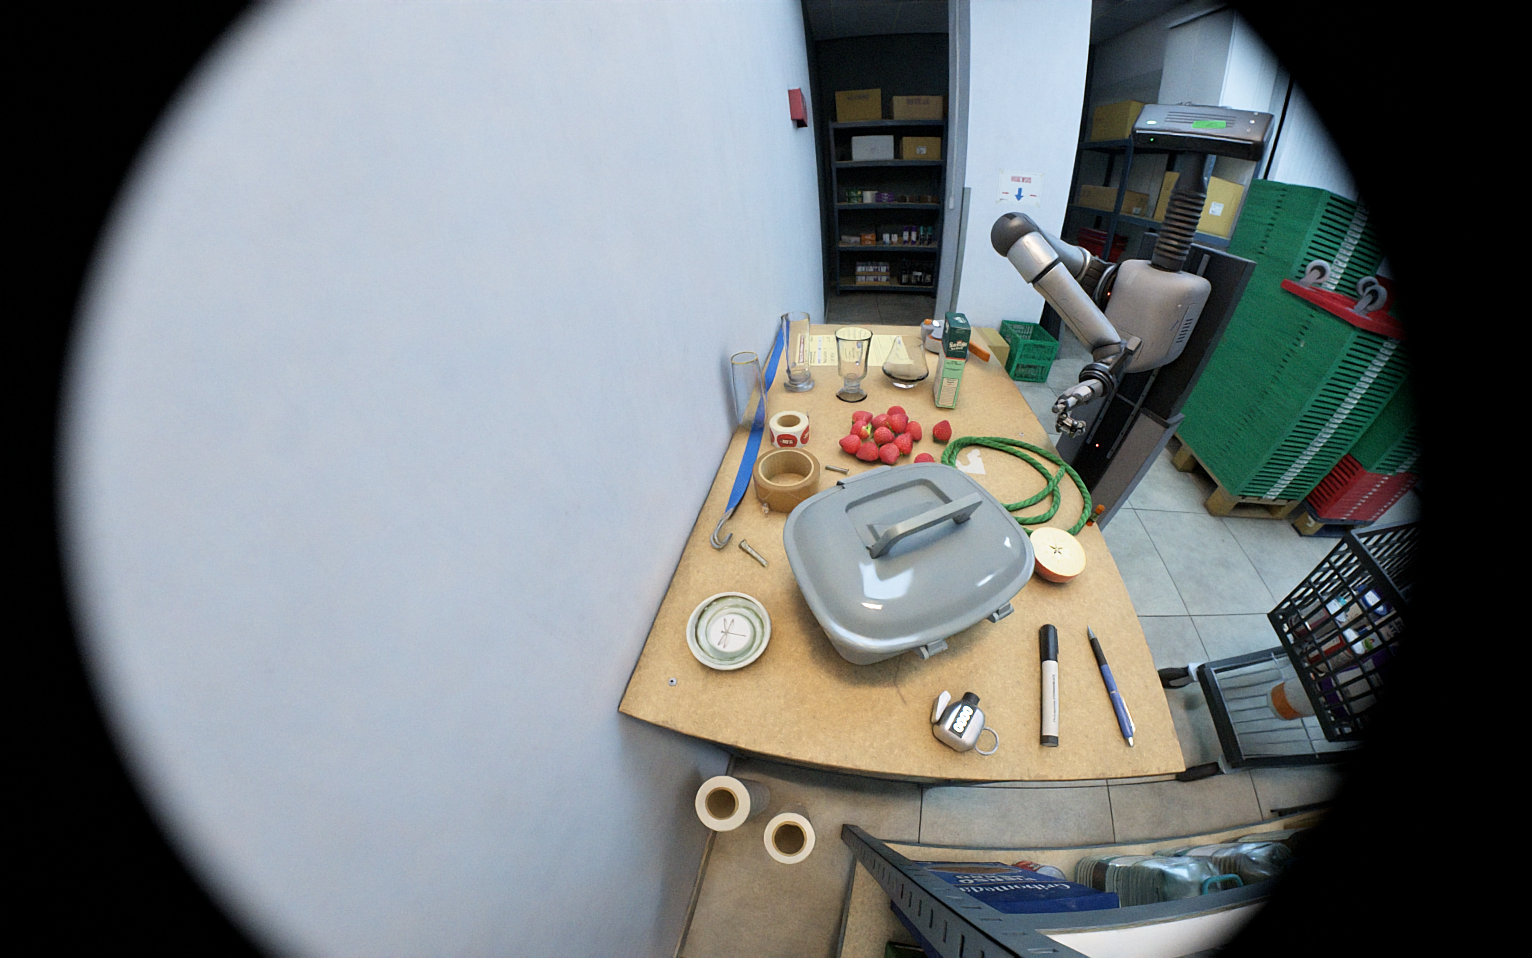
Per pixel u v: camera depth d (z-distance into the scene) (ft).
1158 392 1.907
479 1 0.357
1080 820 1.912
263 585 0.281
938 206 10.004
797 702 1.094
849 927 1.364
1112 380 1.453
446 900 0.420
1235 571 2.963
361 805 0.342
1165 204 4.585
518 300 0.688
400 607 0.481
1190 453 4.203
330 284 0.336
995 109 4.632
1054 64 3.636
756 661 1.226
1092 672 0.917
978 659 1.073
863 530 1.093
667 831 1.572
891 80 8.494
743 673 1.198
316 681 0.330
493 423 0.673
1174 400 1.796
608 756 1.085
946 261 7.893
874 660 1.051
